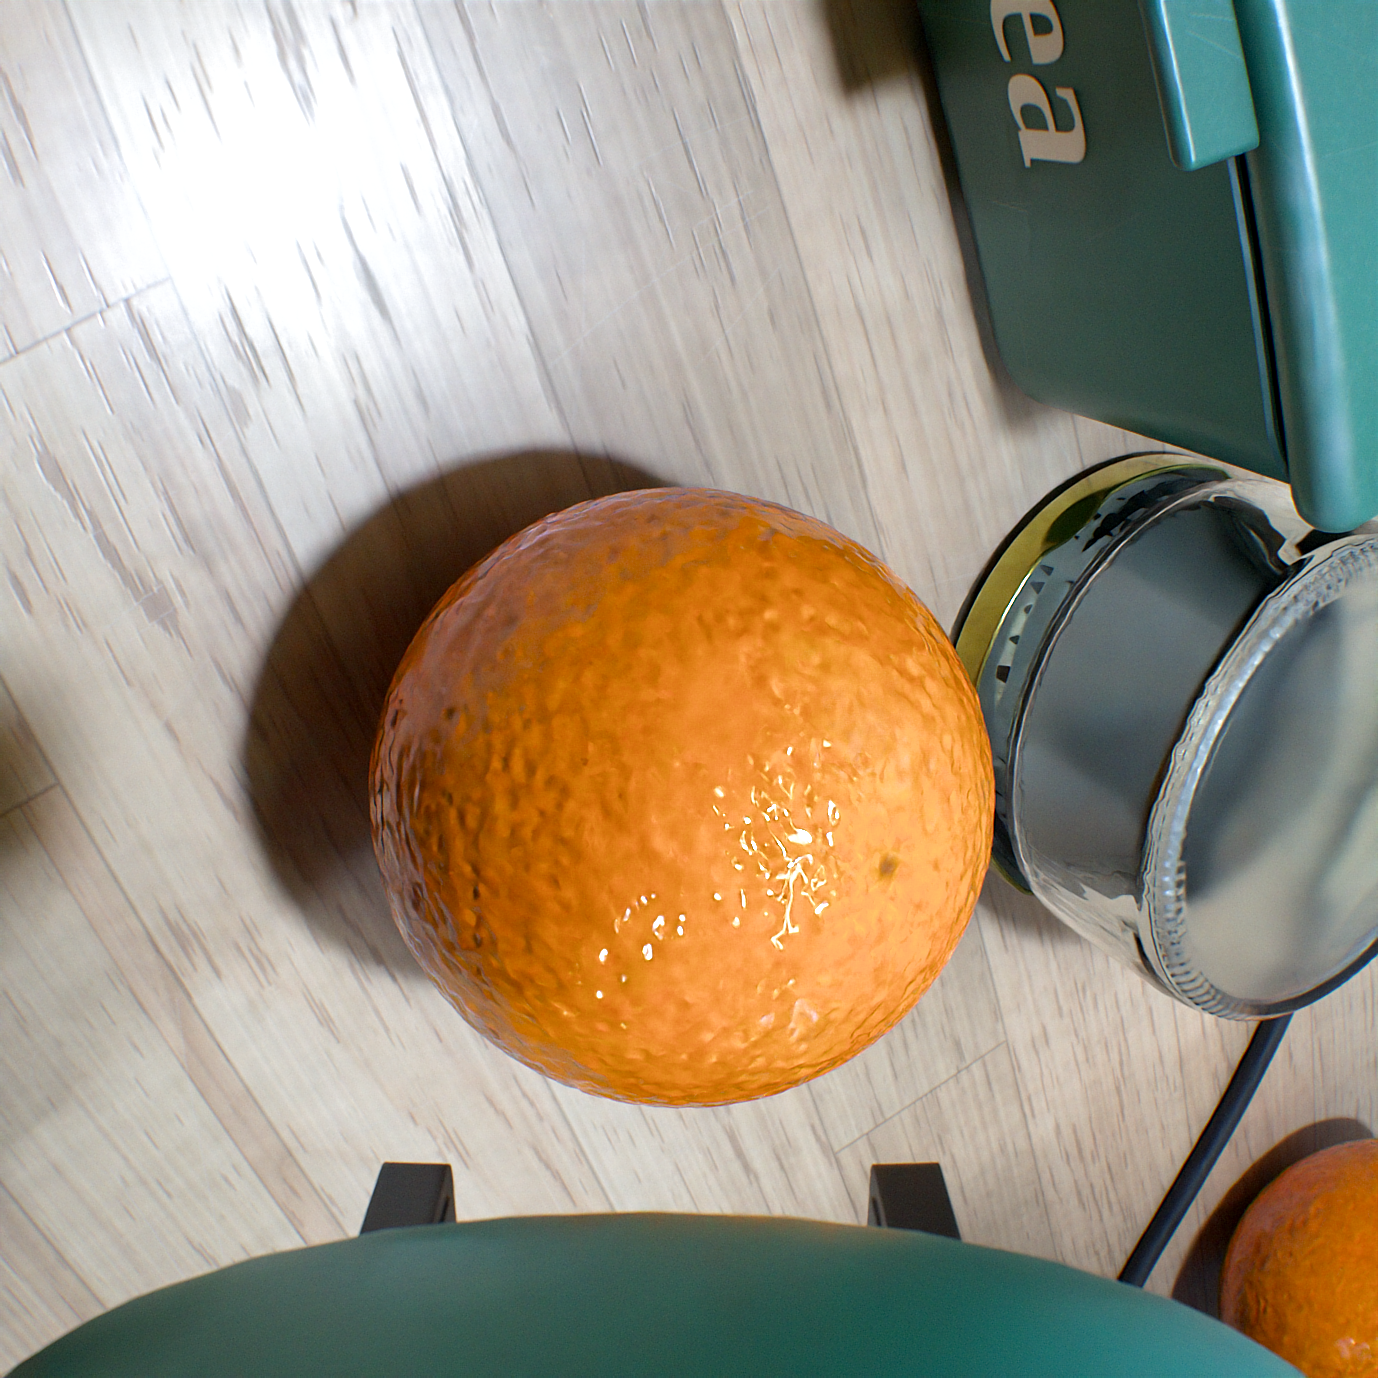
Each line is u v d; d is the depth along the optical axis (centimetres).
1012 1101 30.9
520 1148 25.4
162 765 20.3
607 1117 26.1
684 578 16.7
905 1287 5.5
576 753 15.9
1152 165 18.5
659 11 19.8
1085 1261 34.5
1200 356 19.5
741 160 21.1
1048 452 25.5
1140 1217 35.0
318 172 18.5
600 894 15.9
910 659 17.2
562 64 19.5
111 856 20.4
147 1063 21.7
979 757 17.9
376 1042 23.4
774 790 15.9
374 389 19.9
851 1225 6.2
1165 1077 33.3
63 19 16.3
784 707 16.1
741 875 15.8
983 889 28.3
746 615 16.5
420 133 19.0
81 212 17.3
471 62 18.9
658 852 15.7
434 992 23.6
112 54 16.7
